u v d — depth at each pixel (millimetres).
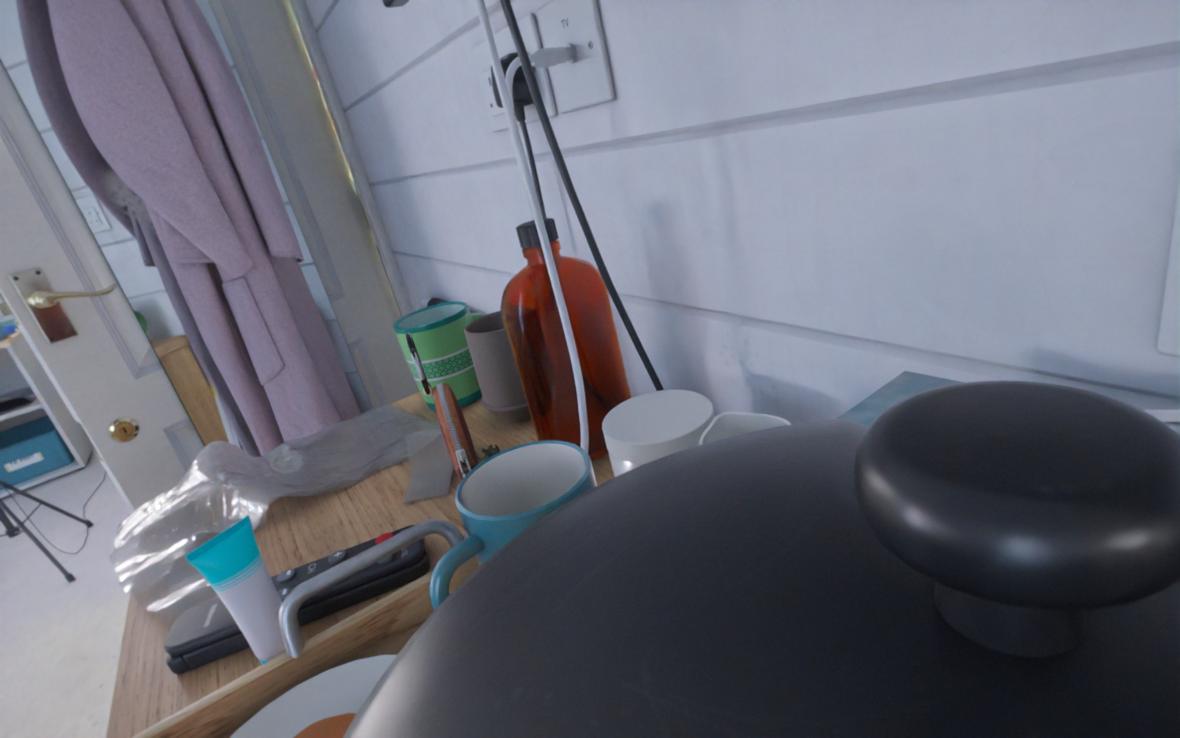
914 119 311
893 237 345
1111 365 280
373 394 1392
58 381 957
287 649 359
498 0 589
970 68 281
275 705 343
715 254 472
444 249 1013
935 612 58
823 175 367
